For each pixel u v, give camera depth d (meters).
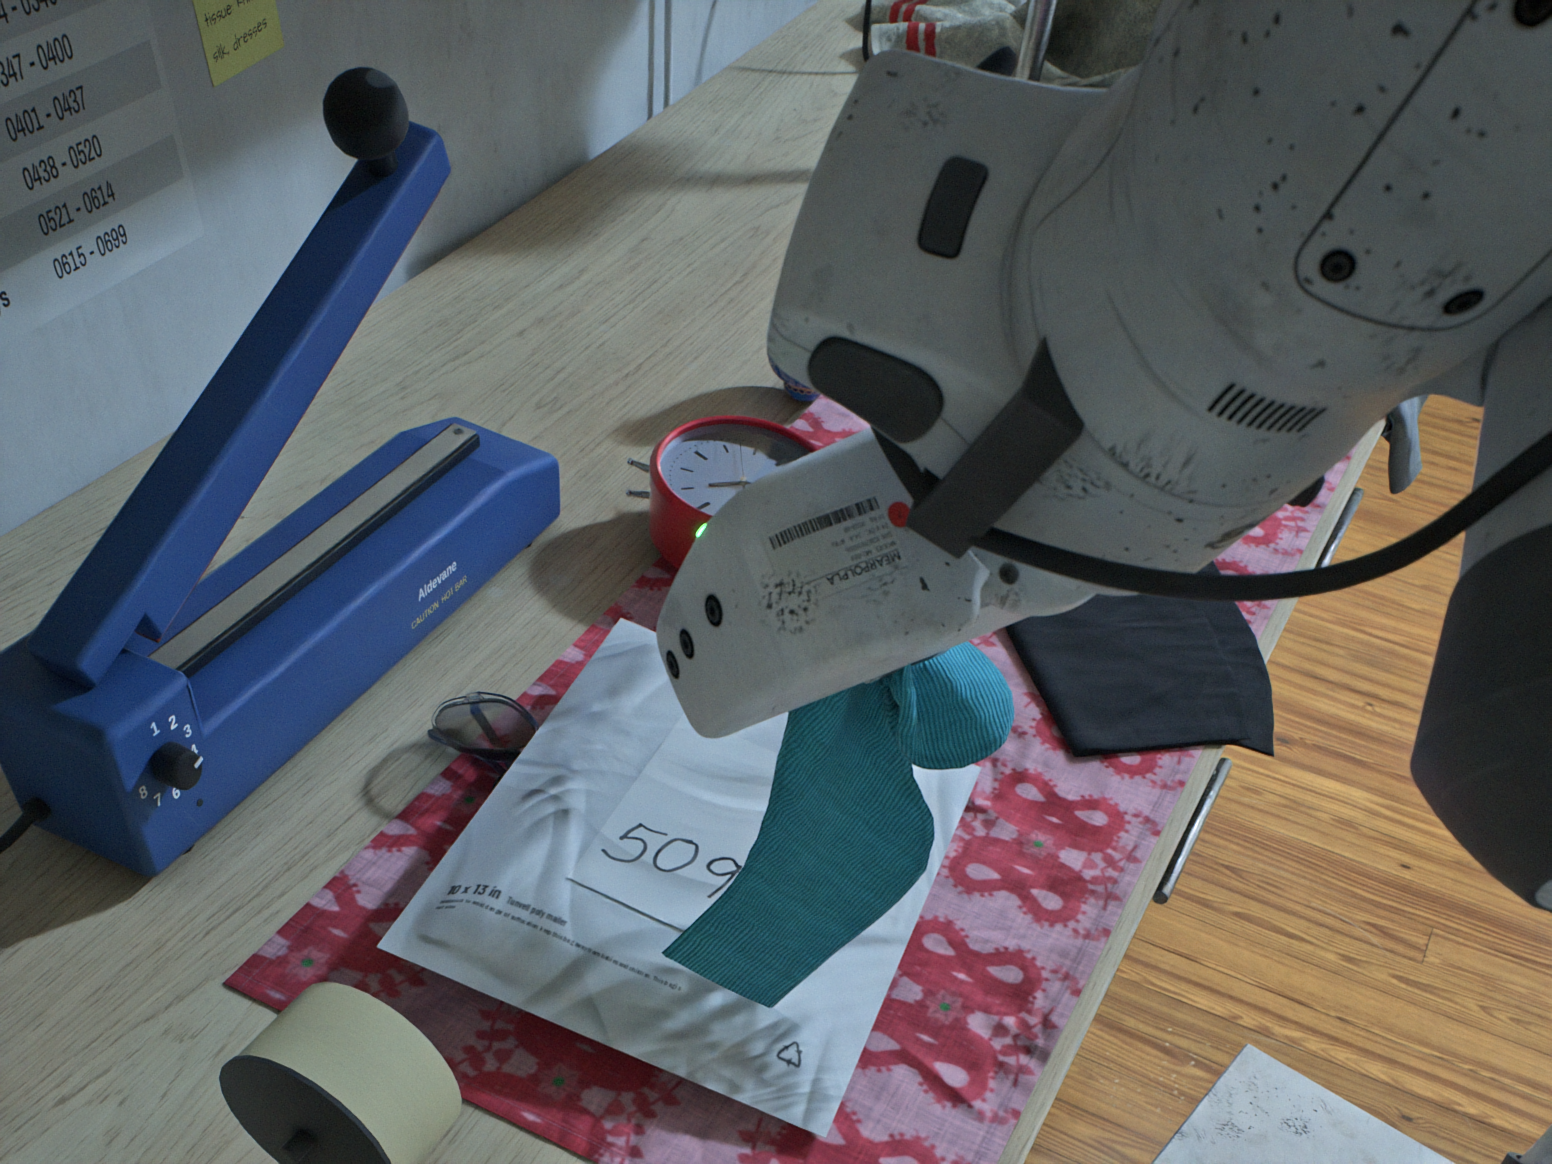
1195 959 2.033
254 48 0.952
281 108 0.990
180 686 0.689
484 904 0.688
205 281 0.987
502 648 0.885
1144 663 0.932
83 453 0.952
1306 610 2.582
